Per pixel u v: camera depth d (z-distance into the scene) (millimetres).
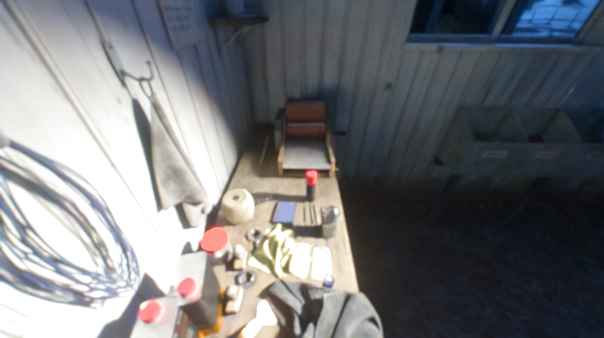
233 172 1120
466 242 1662
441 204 1693
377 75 1337
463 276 1447
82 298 353
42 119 296
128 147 441
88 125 355
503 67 1313
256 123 1497
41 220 296
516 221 1840
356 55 1272
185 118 654
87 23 356
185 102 653
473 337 1176
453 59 1286
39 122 293
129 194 445
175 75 600
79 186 292
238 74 1185
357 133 1591
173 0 575
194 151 711
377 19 1165
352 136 1606
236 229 772
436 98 1430
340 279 634
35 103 288
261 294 597
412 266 1497
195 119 715
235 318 550
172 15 572
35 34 284
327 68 1316
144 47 483
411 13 1143
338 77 1348
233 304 556
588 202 2041
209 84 818
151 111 449
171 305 402
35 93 288
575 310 1293
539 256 1578
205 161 793
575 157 1404
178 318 398
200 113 750
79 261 348
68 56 327
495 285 1403
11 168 262
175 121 603
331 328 504
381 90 1397
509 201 2035
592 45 1294
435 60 1289
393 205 1967
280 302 575
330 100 1438
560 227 1797
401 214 1881
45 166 262
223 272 645
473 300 1327
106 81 390
